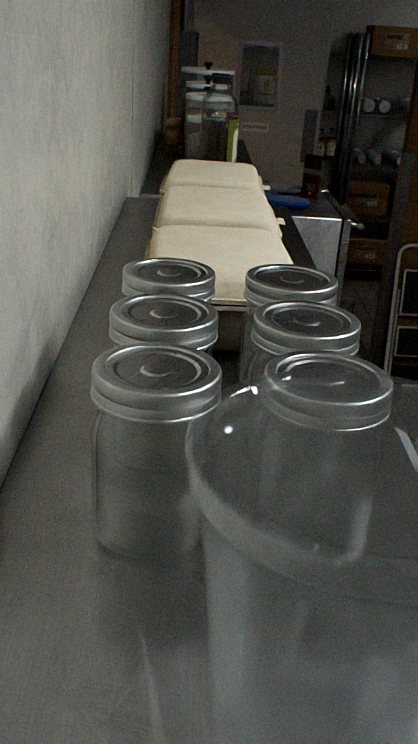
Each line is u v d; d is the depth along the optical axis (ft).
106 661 1.100
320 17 16.100
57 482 1.518
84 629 1.156
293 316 1.554
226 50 16.361
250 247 2.347
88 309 2.441
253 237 2.464
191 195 3.023
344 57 18.816
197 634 1.160
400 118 19.451
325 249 7.893
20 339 1.610
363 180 19.457
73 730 0.990
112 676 1.076
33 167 1.655
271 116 16.954
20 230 1.558
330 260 7.944
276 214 3.890
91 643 1.130
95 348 2.153
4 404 1.494
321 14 16.076
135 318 1.489
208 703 1.043
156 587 1.252
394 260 13.415
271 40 16.284
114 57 3.144
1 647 1.113
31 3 1.555
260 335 1.492
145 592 1.239
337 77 19.014
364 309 18.119
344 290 19.391
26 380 1.693
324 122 19.476
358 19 18.451
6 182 1.421
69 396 1.868
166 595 1.235
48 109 1.791
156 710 1.027
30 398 1.748
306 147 17.246
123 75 3.565
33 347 1.754
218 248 2.314
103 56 2.778
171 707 1.033
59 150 1.965
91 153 2.583
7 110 1.401
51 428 1.717
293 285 1.746
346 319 1.548
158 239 2.386
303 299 1.693
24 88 1.531
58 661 1.095
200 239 2.400
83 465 1.582
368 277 20.579
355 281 20.168
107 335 2.248
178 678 1.079
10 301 1.501
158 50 6.554
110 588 1.243
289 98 16.794
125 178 3.945
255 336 1.513
